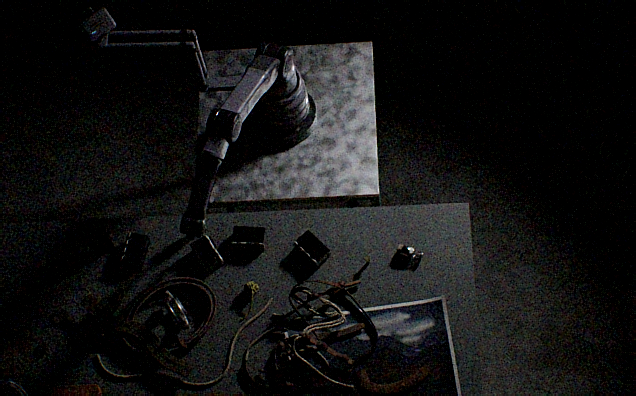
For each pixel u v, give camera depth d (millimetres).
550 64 4543
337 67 3628
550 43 4591
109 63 4720
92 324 3141
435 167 4363
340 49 3660
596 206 4230
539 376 3939
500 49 4595
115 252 3241
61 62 4745
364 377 2996
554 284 4097
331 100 3571
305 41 4689
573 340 3991
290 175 3457
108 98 4636
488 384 3942
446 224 3199
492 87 4512
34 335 3138
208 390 3024
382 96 4532
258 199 3427
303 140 3507
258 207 4343
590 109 4430
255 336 3087
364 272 3150
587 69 4490
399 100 4517
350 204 4317
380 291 3120
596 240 4165
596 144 4354
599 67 4428
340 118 3537
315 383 3009
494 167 4342
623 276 4088
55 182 4469
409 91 4533
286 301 3128
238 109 2992
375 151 3472
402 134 4443
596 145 4352
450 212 3215
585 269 4114
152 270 3205
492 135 4409
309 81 3611
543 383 3926
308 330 3012
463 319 3062
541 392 3911
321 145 3497
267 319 3108
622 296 4052
